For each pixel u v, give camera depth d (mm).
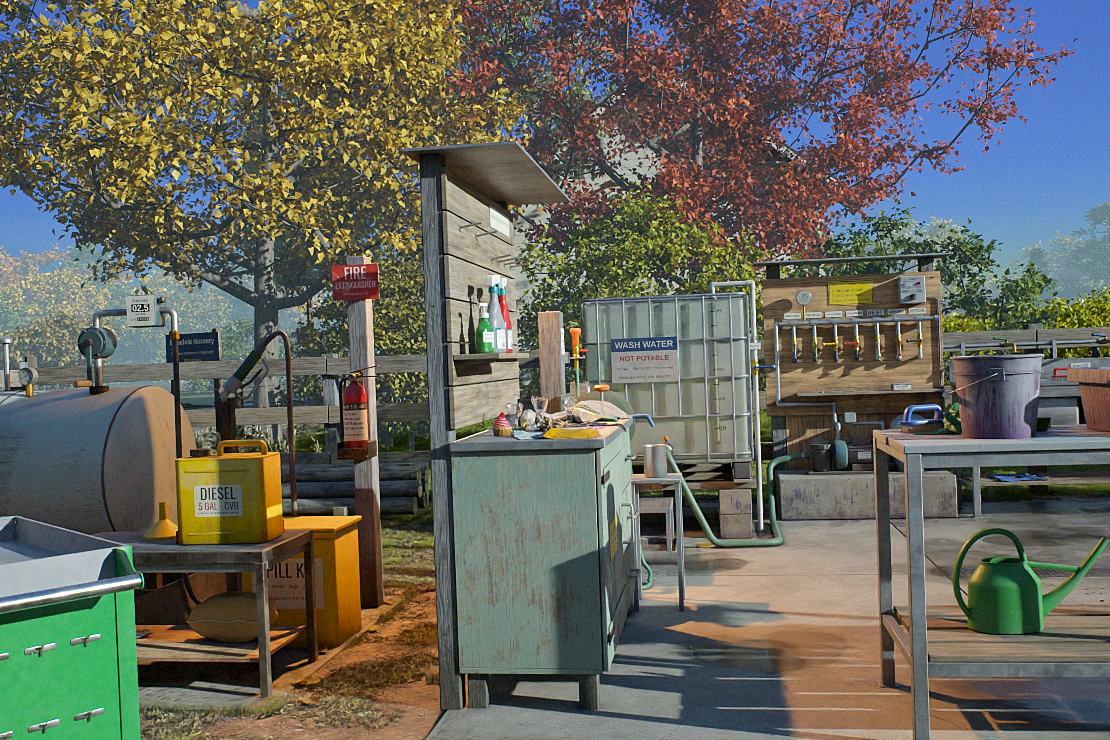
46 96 16647
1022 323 11661
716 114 17703
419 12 14823
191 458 3626
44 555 2207
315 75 13082
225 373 8151
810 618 4184
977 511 6449
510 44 19558
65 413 4320
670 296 6102
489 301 3446
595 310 6162
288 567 4024
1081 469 8657
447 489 3234
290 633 3740
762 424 14941
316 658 3836
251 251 19132
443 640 3242
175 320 4401
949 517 6491
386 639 4097
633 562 4218
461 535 3224
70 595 1766
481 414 3589
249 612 3623
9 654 1810
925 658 2767
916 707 2772
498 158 3345
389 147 14134
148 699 3448
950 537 5831
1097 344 7213
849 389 7009
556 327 4988
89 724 1905
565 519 3176
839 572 5029
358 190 18774
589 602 3169
